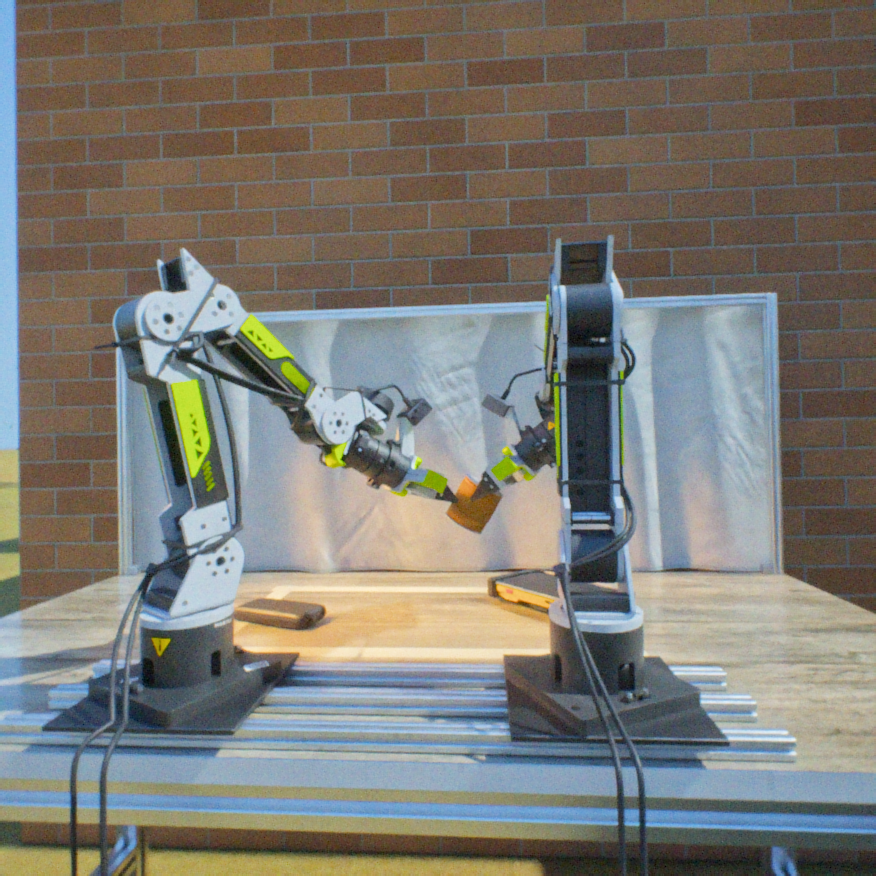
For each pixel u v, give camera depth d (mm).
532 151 1459
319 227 1490
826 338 1411
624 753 493
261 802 526
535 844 1440
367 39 1488
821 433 1409
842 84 1415
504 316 1226
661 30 1443
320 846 1473
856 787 467
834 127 1415
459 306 1191
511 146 1463
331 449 772
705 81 1435
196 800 531
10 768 524
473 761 494
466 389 1229
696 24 1438
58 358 1529
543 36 1461
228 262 1504
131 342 563
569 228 1451
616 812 502
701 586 1056
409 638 806
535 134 1459
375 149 1484
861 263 1408
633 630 534
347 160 1488
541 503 1218
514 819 499
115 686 567
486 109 1467
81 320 1526
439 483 767
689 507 1205
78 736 533
